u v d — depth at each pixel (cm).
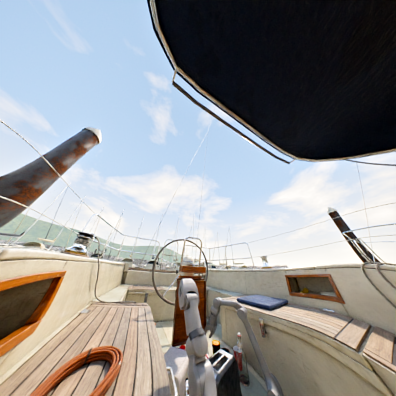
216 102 62.3
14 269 24.3
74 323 45.1
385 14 36.8
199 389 22.9
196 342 30.3
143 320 58.7
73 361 27.8
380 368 37.1
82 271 58.5
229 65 47.6
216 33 38.3
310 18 35.8
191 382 24.3
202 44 41.1
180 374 50.8
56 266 37.3
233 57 44.7
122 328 47.4
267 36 38.5
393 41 40.3
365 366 38.1
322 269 82.8
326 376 44.2
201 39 39.7
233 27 37.0
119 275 150.7
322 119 61.9
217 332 113.0
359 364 38.8
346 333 46.9
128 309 71.4
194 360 27.3
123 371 27.6
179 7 32.9
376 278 59.3
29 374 28.3
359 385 39.3
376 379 36.8
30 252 27.0
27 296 33.5
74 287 50.9
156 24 33.4
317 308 73.2
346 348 40.9
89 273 68.3
